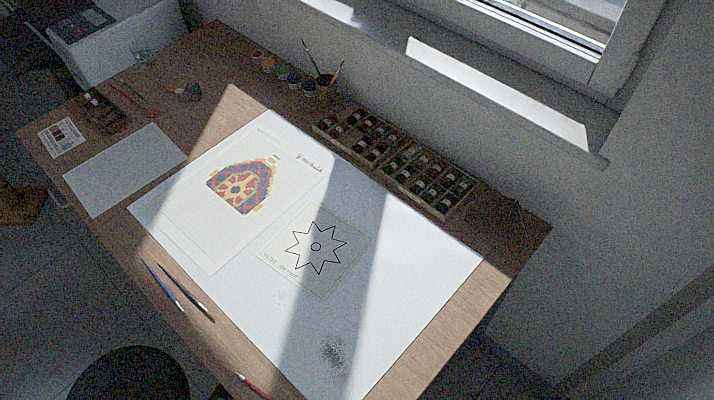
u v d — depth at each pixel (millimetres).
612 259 1044
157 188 1206
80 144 1310
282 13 1367
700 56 656
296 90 1430
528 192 1107
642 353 1169
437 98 1127
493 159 1122
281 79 1460
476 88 1016
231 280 1042
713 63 648
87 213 1161
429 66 1066
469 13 1050
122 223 1141
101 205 1174
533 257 1251
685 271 915
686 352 980
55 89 2795
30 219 2166
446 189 1165
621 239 988
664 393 942
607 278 1094
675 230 874
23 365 1768
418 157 1241
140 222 1142
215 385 1723
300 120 1349
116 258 1080
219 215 1149
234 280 1042
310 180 1211
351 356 935
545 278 1270
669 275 951
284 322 981
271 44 1527
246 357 936
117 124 1323
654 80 728
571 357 1426
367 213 1147
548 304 1337
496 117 1029
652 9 770
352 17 1193
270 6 1388
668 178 817
